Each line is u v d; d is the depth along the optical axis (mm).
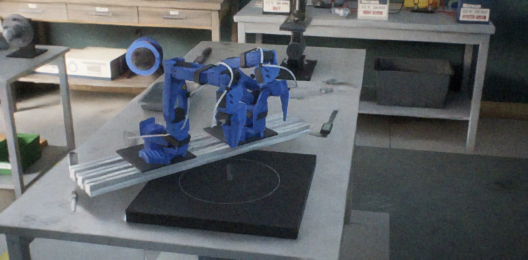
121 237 1316
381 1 3747
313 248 1282
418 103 4052
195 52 2723
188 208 1370
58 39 4868
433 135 4157
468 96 4289
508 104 4416
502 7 4207
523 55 4293
